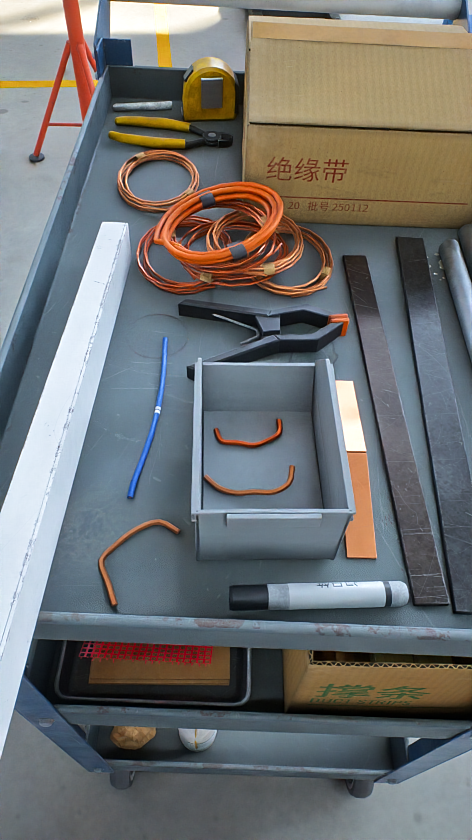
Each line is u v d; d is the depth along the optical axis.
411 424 0.518
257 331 0.563
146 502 0.463
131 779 1.010
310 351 0.560
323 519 0.386
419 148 0.612
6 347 0.497
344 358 0.561
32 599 0.353
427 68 0.619
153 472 0.479
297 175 0.637
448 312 0.604
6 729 0.319
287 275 0.629
